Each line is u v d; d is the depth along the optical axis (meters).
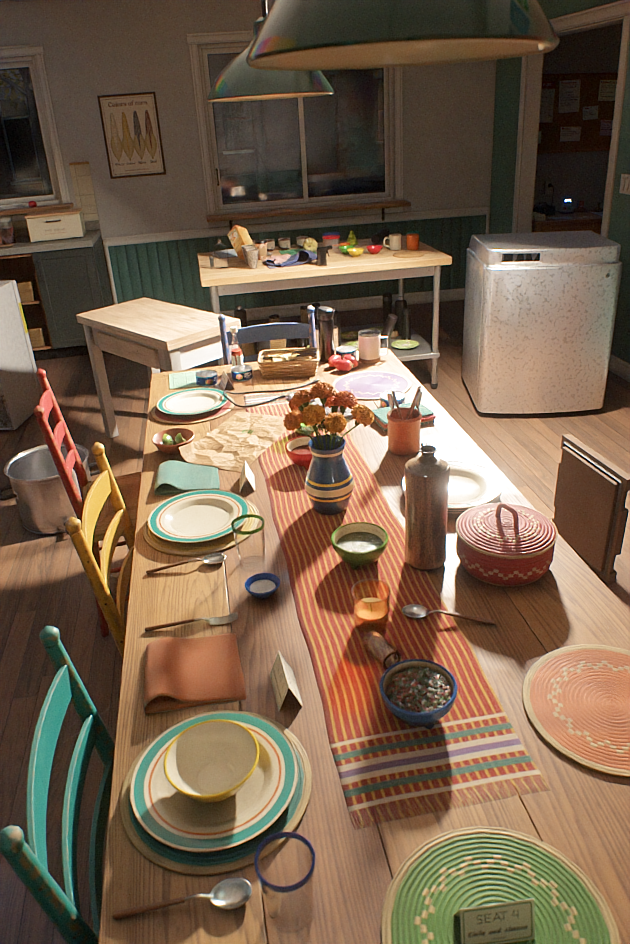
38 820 0.926
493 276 3.665
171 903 0.870
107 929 0.857
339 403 1.635
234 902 0.880
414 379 2.574
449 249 6.326
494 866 0.900
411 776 1.040
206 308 6.181
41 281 5.246
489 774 1.034
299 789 1.027
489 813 0.978
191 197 5.743
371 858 0.928
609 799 0.984
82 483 2.613
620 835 0.932
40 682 2.307
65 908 0.883
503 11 0.636
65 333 5.460
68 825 1.024
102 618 2.462
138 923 0.862
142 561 1.602
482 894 0.867
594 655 1.240
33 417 4.471
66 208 5.426
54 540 3.111
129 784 1.049
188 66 5.299
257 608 1.427
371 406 2.362
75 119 5.324
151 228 5.798
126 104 5.340
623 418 3.953
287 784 1.014
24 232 5.611
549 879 0.879
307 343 4.639
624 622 1.322
